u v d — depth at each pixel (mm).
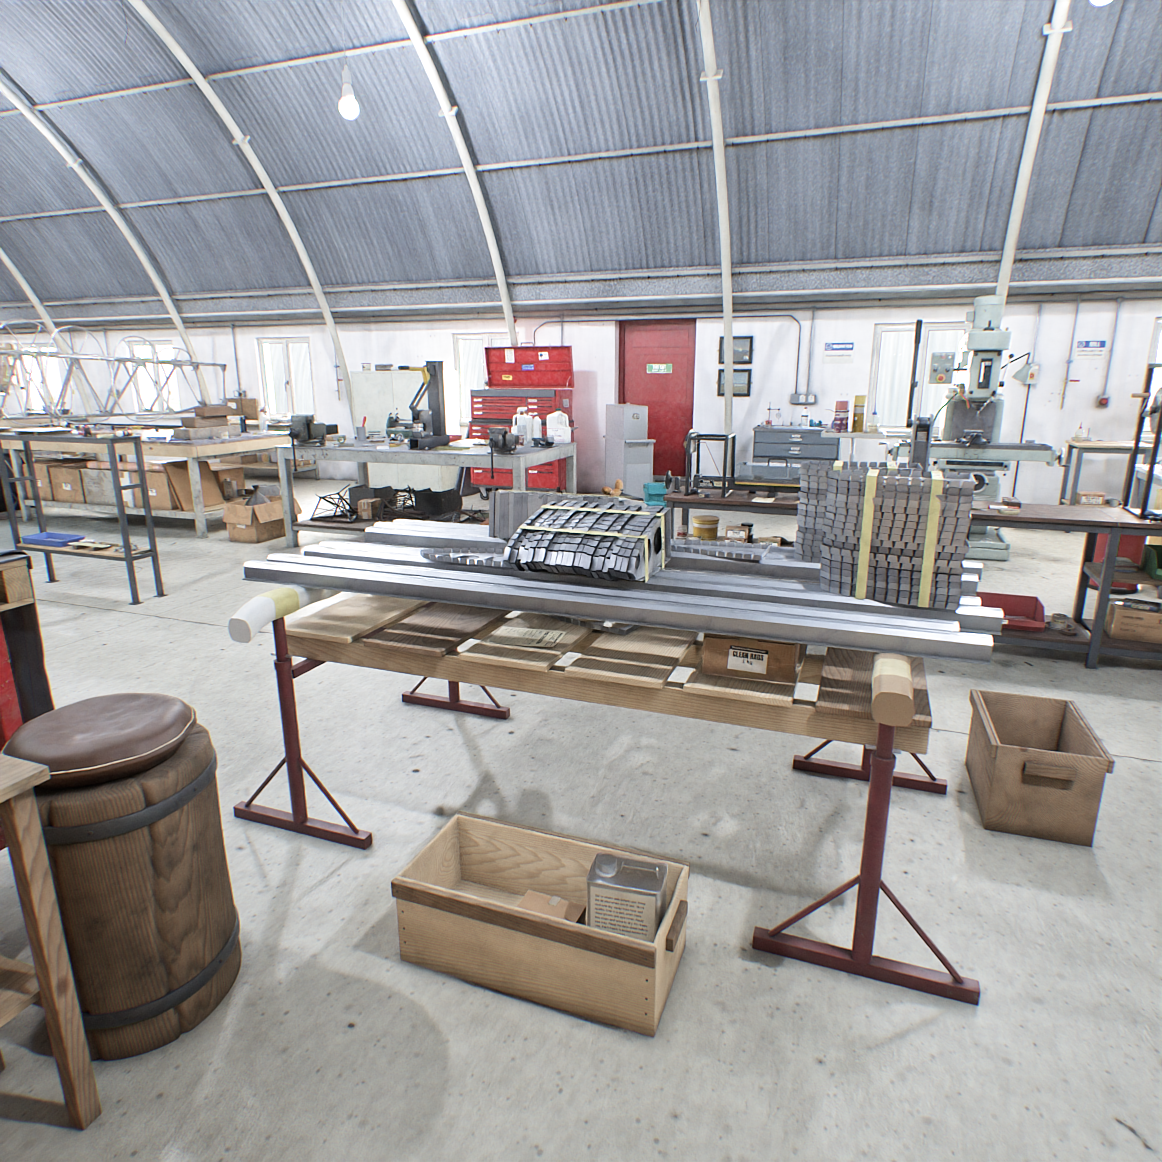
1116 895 2144
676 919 1765
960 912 2078
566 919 1859
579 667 2087
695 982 1842
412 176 7742
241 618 2128
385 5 6394
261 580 2375
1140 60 5475
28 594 1911
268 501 6803
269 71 7227
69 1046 1439
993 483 5747
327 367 10146
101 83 7804
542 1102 1540
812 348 7970
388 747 3003
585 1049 1660
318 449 6105
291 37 6856
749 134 6617
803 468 2335
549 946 1731
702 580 2212
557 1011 1759
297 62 6984
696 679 2003
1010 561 5920
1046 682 3614
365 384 9236
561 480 8436
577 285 8138
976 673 3724
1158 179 6014
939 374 5954
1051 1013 1750
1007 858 2308
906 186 6583
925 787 2673
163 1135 1475
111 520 7675
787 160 6702
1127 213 6229
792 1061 1630
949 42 5674
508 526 2617
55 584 5344
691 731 3130
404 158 7687
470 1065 1623
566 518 2257
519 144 7237
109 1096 1555
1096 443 6827
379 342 9775
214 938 1752
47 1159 1431
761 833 2436
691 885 2190
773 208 7028
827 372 7974
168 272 9827
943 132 6193
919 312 7542
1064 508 3936
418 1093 1560
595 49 6352
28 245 10219
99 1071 1611
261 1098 1550
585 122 6906
